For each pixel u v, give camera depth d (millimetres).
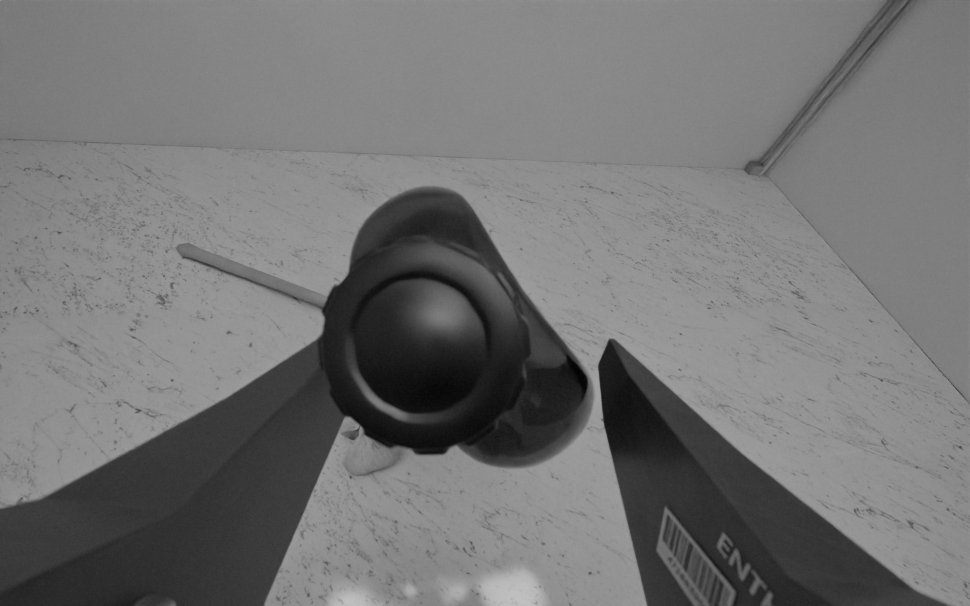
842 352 454
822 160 583
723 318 467
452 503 316
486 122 572
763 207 618
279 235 476
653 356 424
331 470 322
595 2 459
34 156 518
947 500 359
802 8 483
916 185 472
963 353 432
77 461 308
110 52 460
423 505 313
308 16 447
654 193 611
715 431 68
